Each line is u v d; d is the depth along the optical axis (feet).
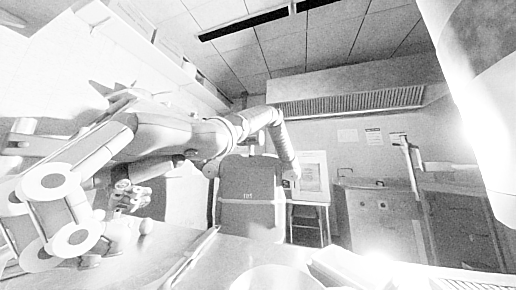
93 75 3.490
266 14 4.578
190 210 6.289
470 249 4.084
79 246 0.305
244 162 3.168
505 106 0.322
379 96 7.058
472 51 0.378
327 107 7.908
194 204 6.549
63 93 2.992
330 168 7.637
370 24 5.054
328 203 5.423
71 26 3.141
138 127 0.492
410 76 5.067
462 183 3.493
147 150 0.568
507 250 3.829
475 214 3.998
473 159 5.941
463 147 6.141
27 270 0.286
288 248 1.282
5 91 2.318
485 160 0.405
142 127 0.498
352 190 5.111
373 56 6.527
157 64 4.883
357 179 7.068
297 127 8.736
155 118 0.539
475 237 4.111
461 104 0.473
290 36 5.609
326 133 8.128
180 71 5.250
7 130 2.320
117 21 3.389
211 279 0.906
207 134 0.739
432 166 0.845
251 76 8.136
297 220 6.528
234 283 0.624
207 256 1.148
